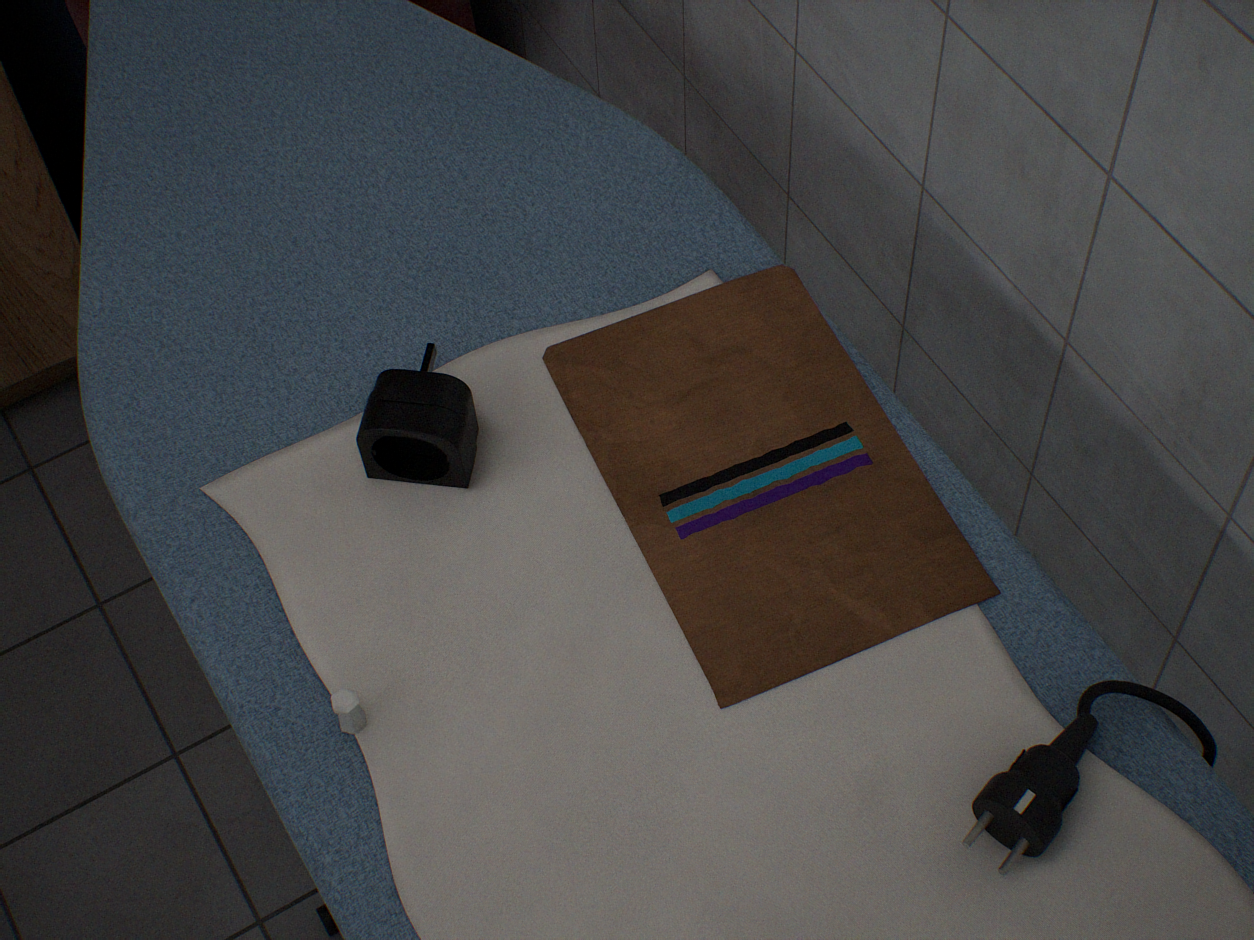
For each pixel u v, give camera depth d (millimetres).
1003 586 909
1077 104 1020
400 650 901
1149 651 1241
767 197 1458
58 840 1797
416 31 1136
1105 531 1218
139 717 1866
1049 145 1064
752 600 908
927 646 891
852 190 1318
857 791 852
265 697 891
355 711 867
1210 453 1063
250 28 1143
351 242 1046
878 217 1301
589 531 934
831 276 1419
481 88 1108
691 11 1423
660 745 869
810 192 1383
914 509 932
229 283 1033
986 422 1300
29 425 2070
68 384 2099
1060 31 1003
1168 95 944
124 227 1058
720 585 913
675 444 960
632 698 882
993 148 1121
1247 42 872
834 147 1312
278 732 881
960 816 844
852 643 893
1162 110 955
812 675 886
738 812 849
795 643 894
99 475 2029
